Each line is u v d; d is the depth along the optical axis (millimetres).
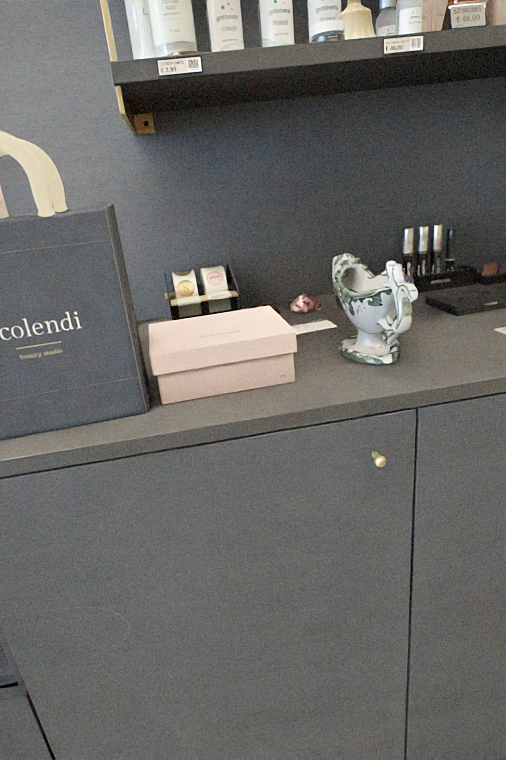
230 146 840
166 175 841
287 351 573
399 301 535
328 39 597
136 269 891
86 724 652
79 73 769
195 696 663
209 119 820
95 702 640
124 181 835
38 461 500
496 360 588
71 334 508
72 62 763
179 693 657
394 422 549
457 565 646
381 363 610
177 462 526
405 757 792
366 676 700
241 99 769
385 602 651
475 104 874
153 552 565
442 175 911
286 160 861
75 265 485
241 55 551
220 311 833
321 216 906
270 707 694
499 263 914
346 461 558
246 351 564
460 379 551
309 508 575
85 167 819
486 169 919
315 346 701
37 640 587
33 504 519
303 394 559
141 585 580
